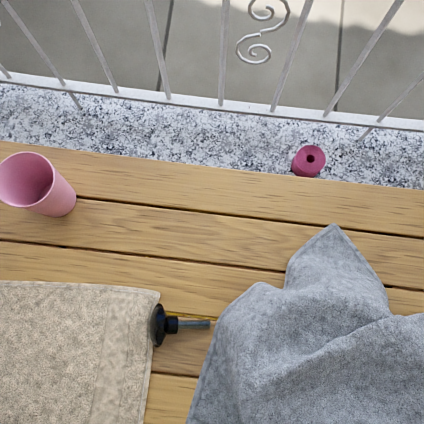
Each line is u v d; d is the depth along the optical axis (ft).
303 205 1.935
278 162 2.909
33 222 1.896
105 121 2.963
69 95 2.792
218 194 1.942
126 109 2.988
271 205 1.933
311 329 1.564
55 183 1.609
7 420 1.693
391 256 1.884
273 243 1.889
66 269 1.847
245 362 1.500
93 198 1.952
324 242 1.880
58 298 1.804
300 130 2.970
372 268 1.869
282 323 1.549
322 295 1.562
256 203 1.934
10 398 1.709
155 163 1.975
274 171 2.892
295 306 1.554
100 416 1.696
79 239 1.880
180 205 1.926
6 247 1.867
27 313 1.788
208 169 1.972
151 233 1.891
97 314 1.790
